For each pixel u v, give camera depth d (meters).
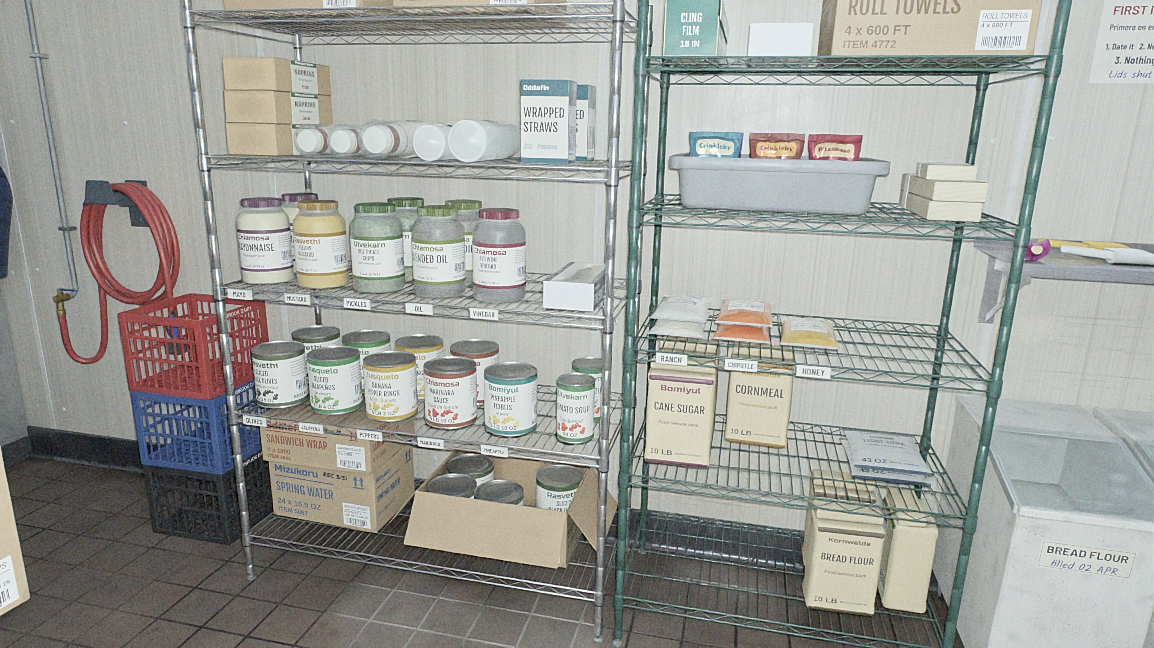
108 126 2.734
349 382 2.230
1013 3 1.534
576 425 2.043
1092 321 2.110
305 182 2.527
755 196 1.800
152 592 2.319
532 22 1.979
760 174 1.779
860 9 1.603
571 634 2.164
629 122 2.278
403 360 2.207
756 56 1.632
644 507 2.535
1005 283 2.037
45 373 3.119
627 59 2.231
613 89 1.723
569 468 2.460
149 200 2.696
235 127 2.076
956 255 2.092
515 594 2.344
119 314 2.434
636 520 2.613
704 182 1.817
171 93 2.635
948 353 2.227
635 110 1.725
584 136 2.074
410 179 2.500
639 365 2.474
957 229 2.077
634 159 1.754
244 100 2.046
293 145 2.134
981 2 1.546
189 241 2.778
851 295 2.251
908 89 2.071
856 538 1.949
